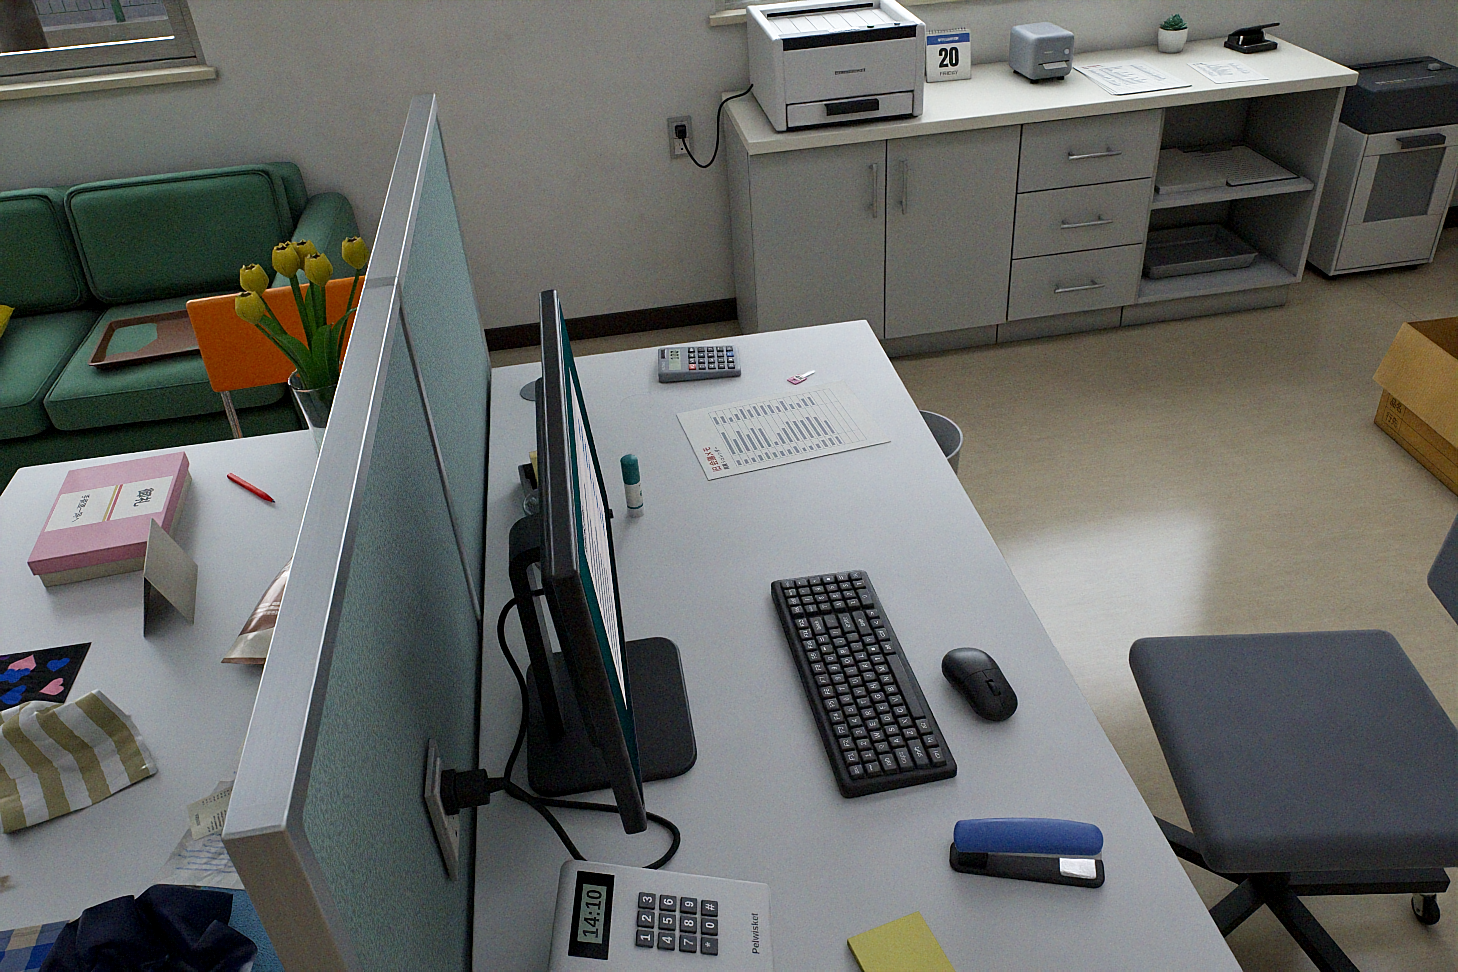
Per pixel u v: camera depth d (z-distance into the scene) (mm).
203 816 1295
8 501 1865
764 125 3102
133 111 3170
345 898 749
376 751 885
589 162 3447
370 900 808
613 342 3729
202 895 1146
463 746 1277
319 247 2972
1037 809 1208
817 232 3186
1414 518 2721
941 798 1228
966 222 3241
